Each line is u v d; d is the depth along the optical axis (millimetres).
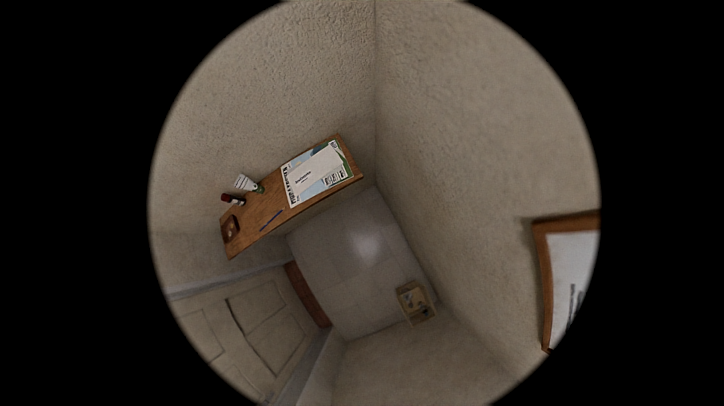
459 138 218
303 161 476
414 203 649
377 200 1395
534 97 59
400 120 371
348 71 269
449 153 268
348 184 469
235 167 328
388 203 1279
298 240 1333
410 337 892
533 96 59
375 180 1300
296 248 1319
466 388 246
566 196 68
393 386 450
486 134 158
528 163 112
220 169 283
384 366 662
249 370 268
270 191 464
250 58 108
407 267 1285
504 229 203
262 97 210
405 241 1327
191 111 92
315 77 244
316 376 506
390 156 621
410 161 468
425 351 667
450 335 698
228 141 238
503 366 235
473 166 222
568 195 65
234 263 578
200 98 91
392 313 1203
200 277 307
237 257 624
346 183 464
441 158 305
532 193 122
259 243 905
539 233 114
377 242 1328
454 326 761
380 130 553
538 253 119
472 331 554
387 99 355
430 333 829
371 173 1102
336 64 233
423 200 535
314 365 585
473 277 388
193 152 163
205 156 206
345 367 742
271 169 466
